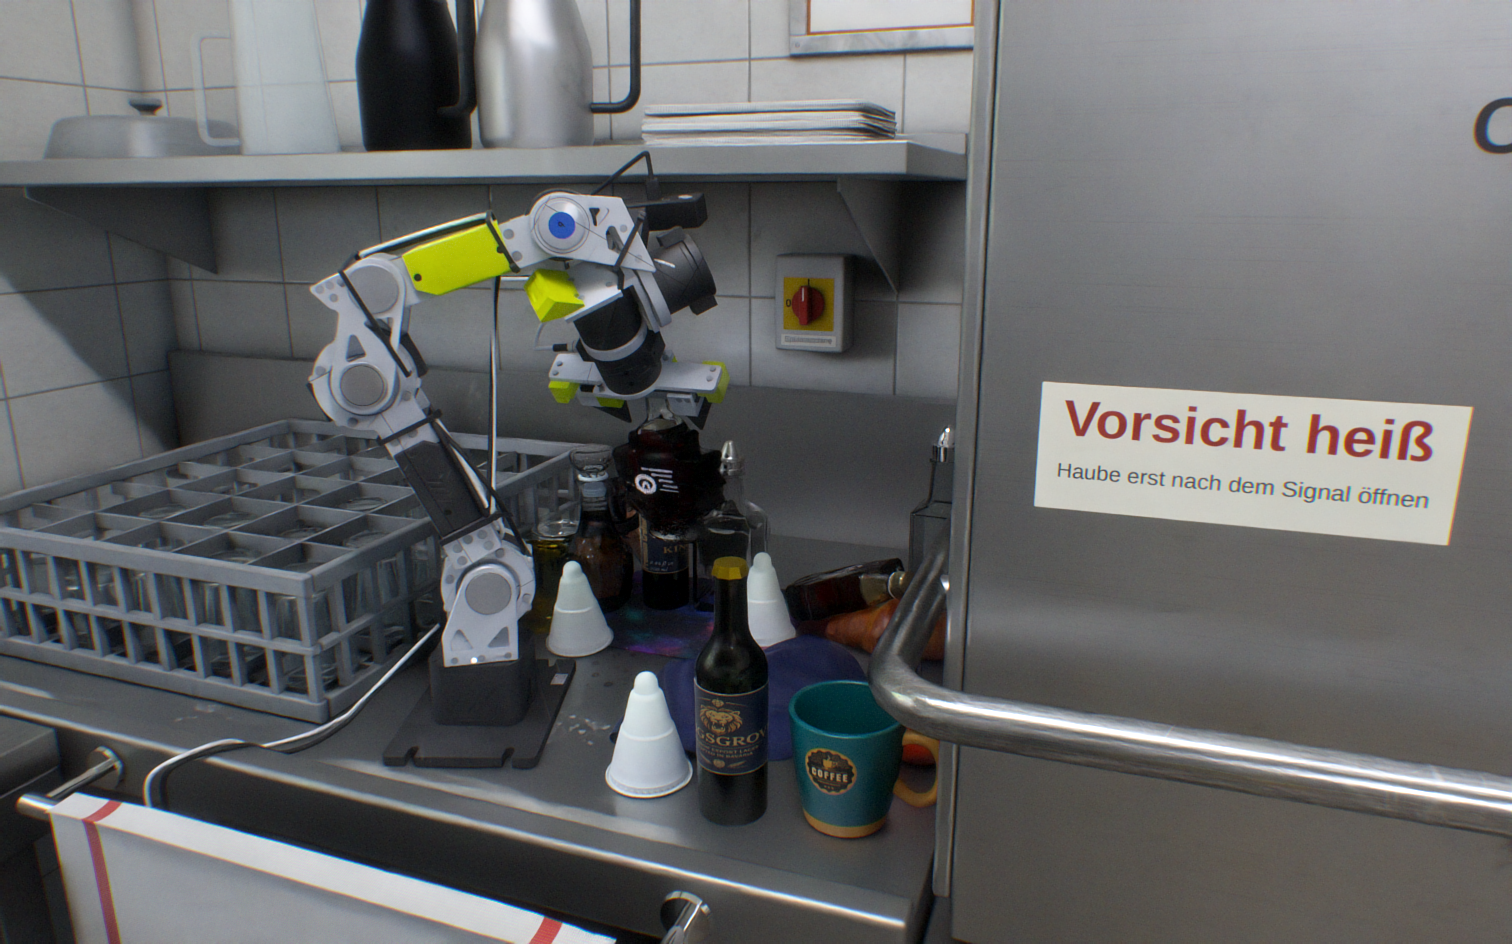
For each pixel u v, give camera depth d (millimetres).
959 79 1188
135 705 910
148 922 752
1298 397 498
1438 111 451
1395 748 523
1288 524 514
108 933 773
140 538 1016
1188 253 500
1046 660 575
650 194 905
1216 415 513
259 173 1118
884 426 1290
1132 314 515
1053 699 579
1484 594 492
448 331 1513
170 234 1547
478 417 1496
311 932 691
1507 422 471
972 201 528
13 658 1002
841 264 1228
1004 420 550
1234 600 532
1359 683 521
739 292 1344
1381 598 508
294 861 700
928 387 1290
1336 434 496
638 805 764
